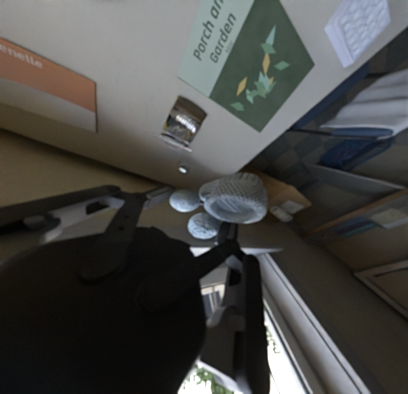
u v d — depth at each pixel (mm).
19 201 169
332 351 244
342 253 1213
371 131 420
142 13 175
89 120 244
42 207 52
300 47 239
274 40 224
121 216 61
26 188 188
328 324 287
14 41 168
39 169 228
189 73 229
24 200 173
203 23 192
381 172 1306
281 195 610
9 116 218
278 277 365
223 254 74
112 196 81
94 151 292
